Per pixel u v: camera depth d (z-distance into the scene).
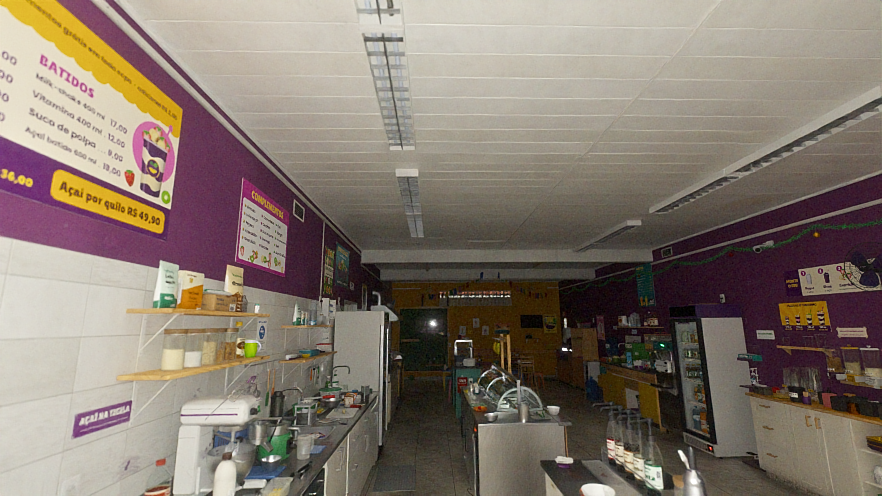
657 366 6.200
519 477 3.188
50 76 1.364
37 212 1.323
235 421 1.866
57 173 1.388
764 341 4.978
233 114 2.574
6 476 1.221
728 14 1.787
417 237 6.330
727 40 1.952
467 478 4.422
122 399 1.678
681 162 3.442
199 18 1.782
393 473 4.577
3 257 1.215
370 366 5.131
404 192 3.984
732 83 2.306
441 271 10.039
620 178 3.813
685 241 6.525
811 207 4.355
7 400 1.224
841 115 2.553
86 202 1.504
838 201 4.065
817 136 2.909
